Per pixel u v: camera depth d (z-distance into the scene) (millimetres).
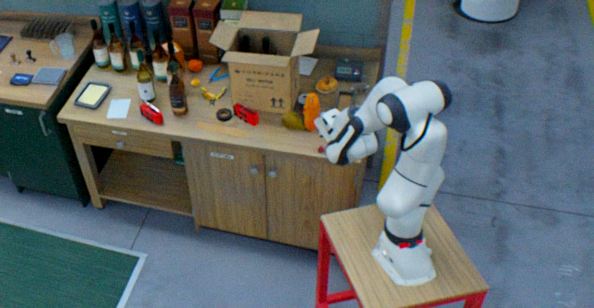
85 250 3322
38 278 3248
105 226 3424
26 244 3445
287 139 2564
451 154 3262
